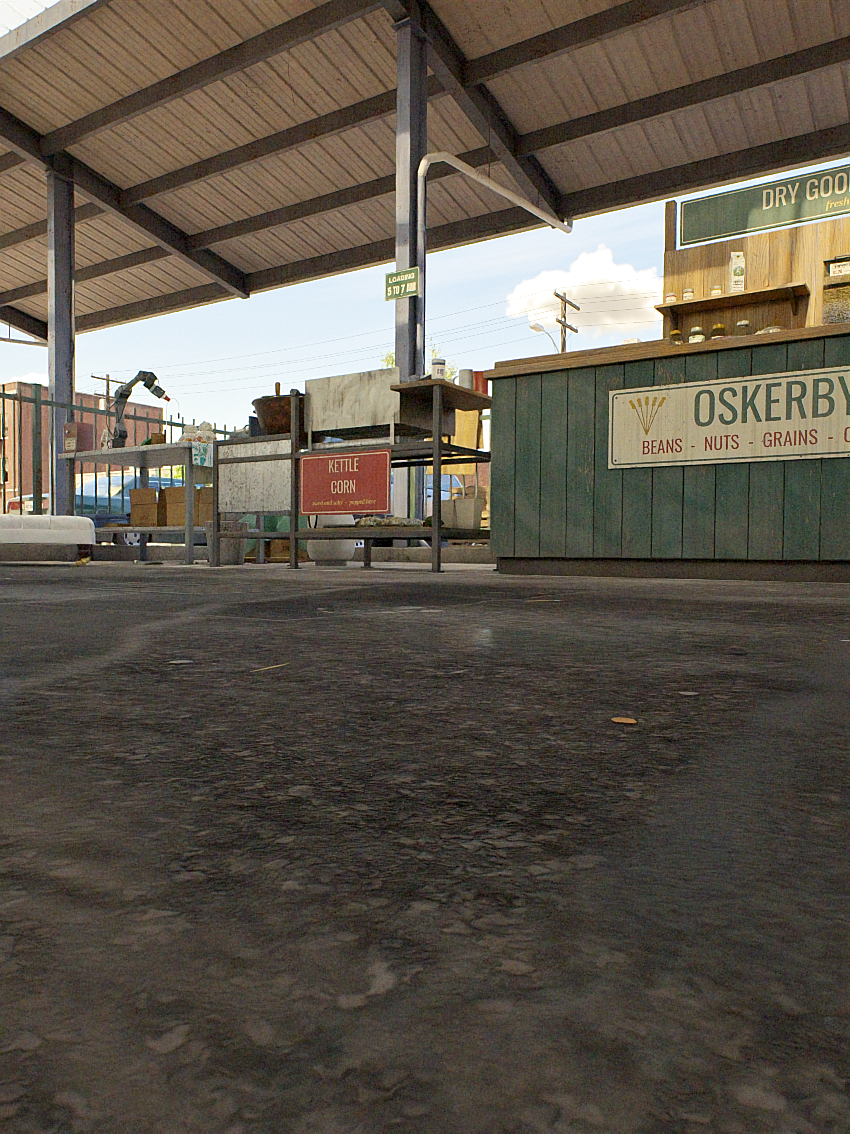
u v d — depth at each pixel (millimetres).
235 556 5057
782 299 4722
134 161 9904
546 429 3301
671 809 301
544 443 3307
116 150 9731
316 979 180
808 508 2775
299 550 6872
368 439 3956
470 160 8968
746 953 193
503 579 2825
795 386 2778
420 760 369
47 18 7698
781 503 2822
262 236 11259
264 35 7660
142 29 7812
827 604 1552
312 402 4127
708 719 465
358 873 239
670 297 4926
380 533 3831
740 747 398
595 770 354
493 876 238
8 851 254
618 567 3198
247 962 187
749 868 244
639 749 393
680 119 8124
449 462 4330
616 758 375
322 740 406
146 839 266
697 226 4977
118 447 5801
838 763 369
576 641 869
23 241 11802
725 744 404
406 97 6956
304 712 476
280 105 8657
